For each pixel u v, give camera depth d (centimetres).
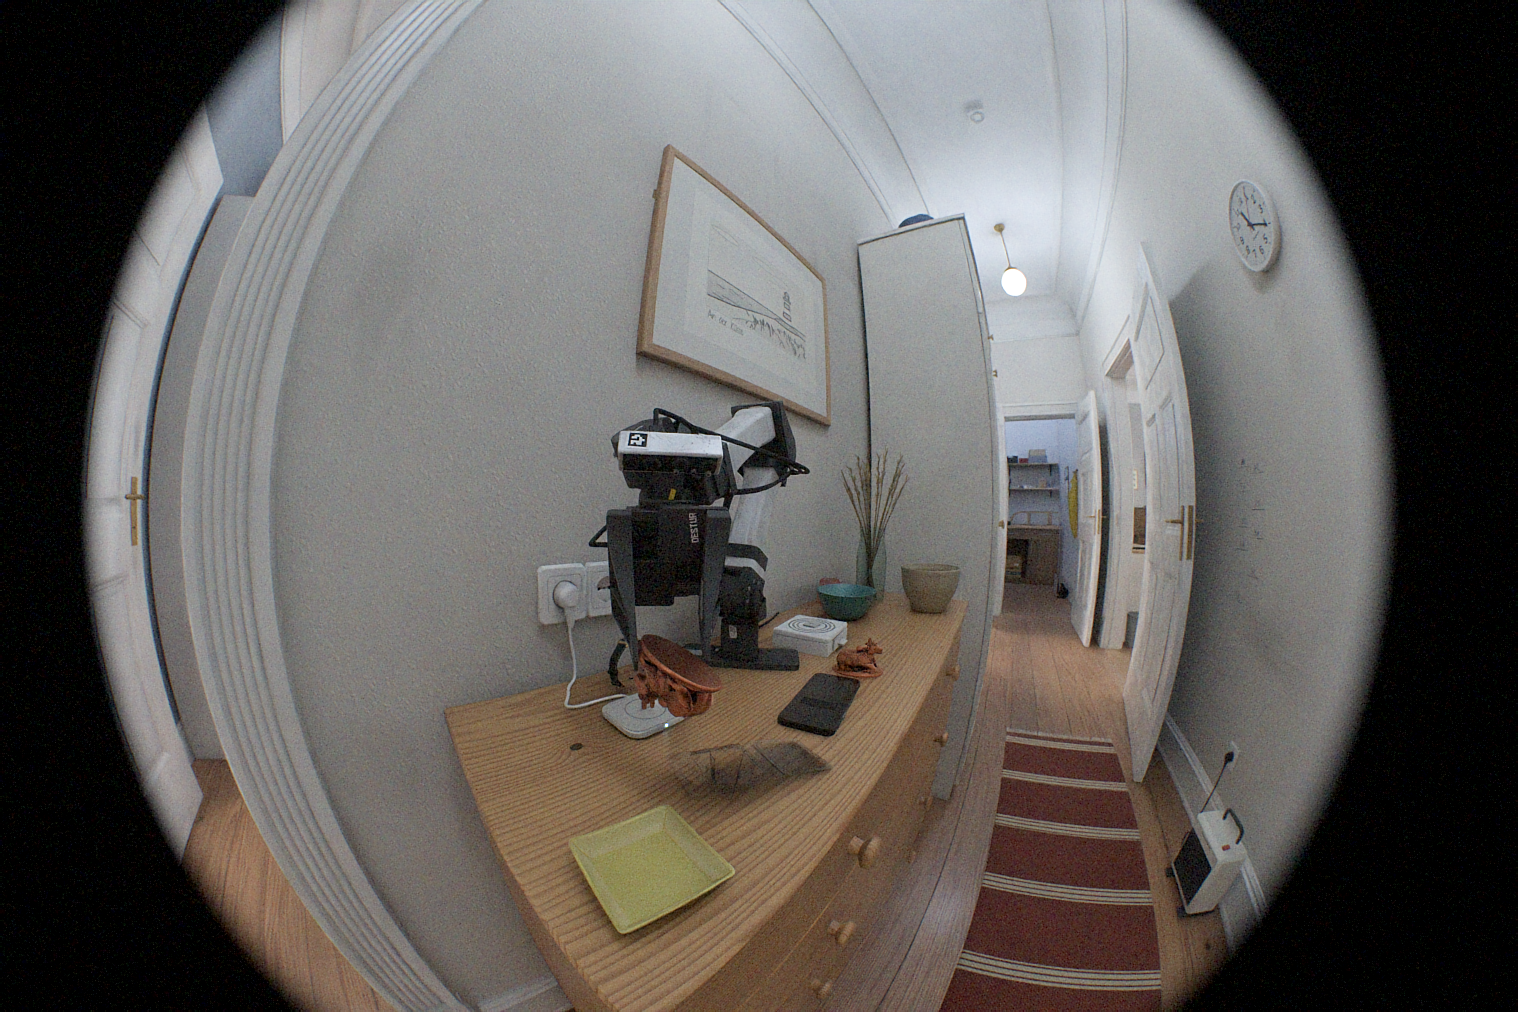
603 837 19.6
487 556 41.3
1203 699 62.4
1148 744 74.9
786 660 57.0
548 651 47.4
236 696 12.5
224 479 14.1
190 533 10.1
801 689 47.0
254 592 16.4
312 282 20.2
